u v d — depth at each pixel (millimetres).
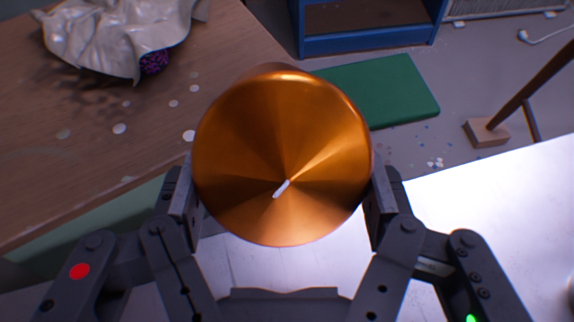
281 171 127
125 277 126
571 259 371
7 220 392
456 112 1271
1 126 456
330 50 1389
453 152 1189
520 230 388
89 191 408
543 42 1443
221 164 136
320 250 380
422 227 128
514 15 1526
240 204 139
